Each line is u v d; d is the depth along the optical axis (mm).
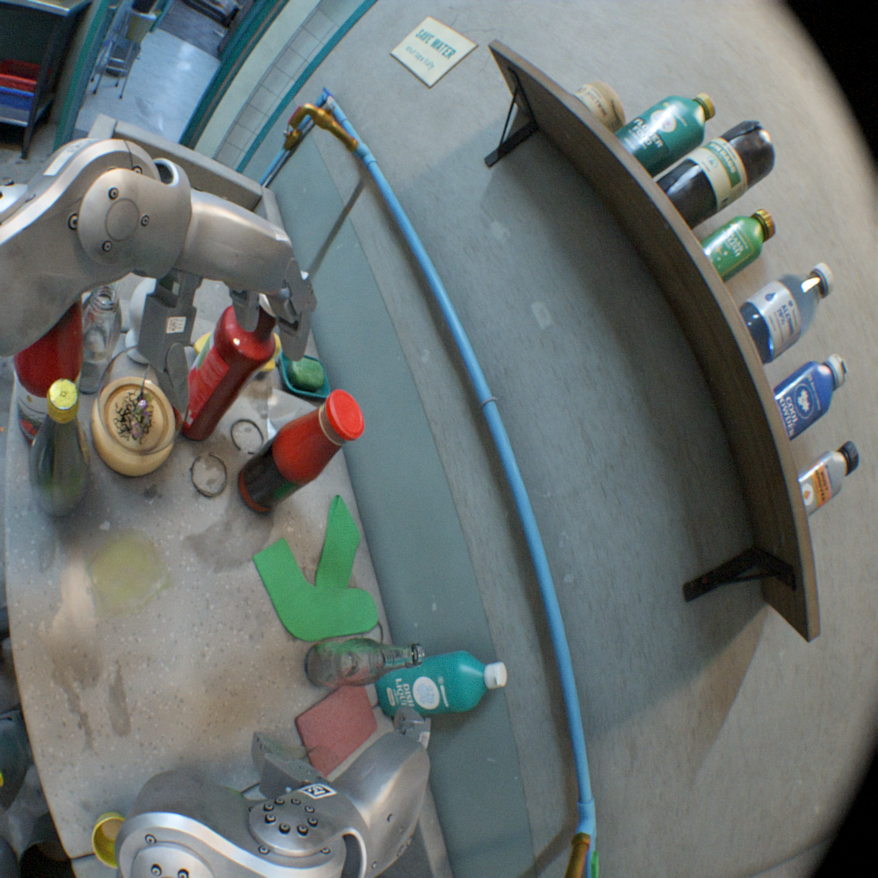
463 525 552
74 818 195
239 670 411
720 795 175
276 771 180
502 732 465
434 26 542
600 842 299
